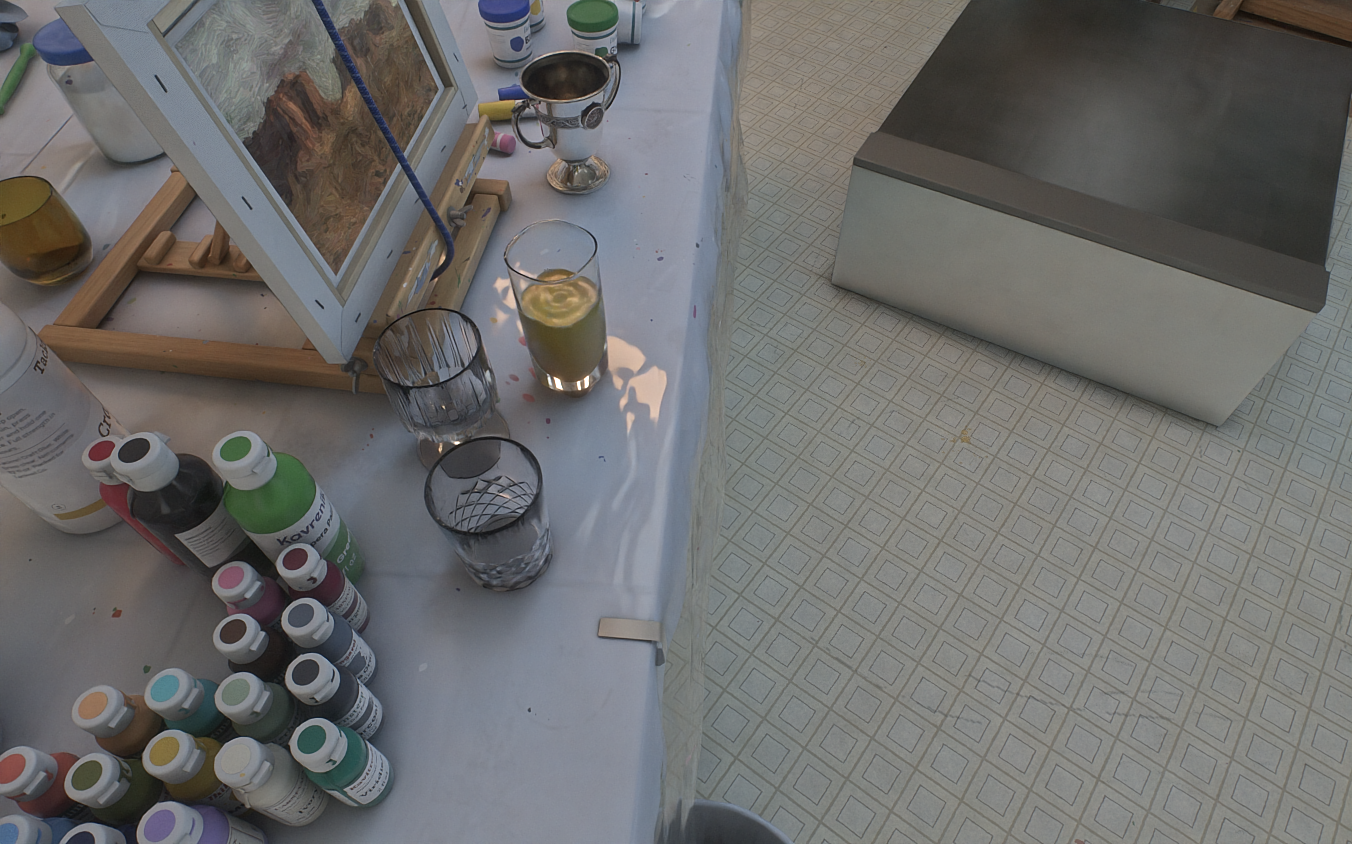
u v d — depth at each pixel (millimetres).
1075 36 1827
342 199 640
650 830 551
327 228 622
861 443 1569
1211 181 1521
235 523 564
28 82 1046
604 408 719
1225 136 1602
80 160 946
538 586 621
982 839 1162
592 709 565
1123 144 1591
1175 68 1745
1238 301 1374
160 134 476
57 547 647
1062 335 1605
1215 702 1268
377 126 685
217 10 520
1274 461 1528
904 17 2494
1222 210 1473
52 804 470
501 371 746
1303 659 1306
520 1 998
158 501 516
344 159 643
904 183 1539
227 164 512
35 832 439
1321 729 1241
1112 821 1172
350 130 650
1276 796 1187
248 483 505
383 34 694
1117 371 1600
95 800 449
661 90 1008
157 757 455
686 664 1320
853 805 1191
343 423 714
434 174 757
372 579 626
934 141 1605
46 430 570
